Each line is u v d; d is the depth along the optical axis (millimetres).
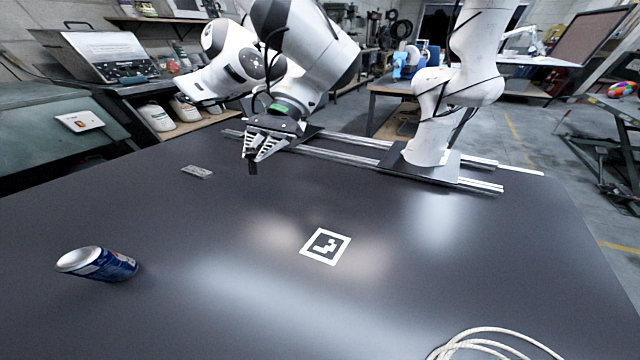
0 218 574
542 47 3514
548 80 4749
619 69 5815
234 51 390
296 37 293
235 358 344
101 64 1100
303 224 583
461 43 478
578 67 3177
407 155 801
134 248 507
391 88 1454
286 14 272
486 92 509
